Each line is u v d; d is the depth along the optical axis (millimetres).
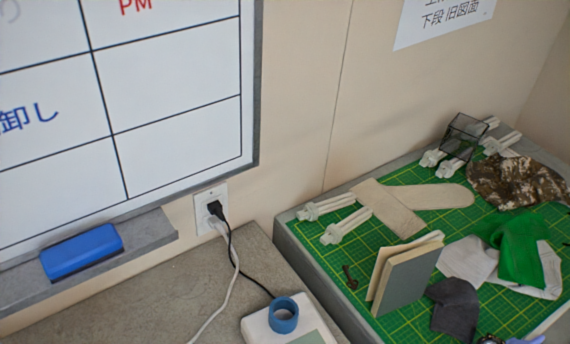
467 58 1148
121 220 804
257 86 793
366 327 901
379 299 874
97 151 699
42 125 628
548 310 944
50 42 570
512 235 1051
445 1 967
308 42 824
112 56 624
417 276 872
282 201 1073
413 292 911
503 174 1175
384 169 1213
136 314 875
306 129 965
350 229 1048
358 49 908
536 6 1183
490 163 1243
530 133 1517
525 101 1492
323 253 1013
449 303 894
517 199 1127
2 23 529
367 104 1032
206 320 872
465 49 1119
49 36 566
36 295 697
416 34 977
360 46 906
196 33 673
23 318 839
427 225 1084
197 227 947
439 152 1224
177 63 685
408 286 884
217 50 710
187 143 787
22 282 719
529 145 1310
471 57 1155
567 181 1215
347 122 1031
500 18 1123
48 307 858
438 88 1157
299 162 1020
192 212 921
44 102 611
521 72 1355
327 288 979
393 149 1214
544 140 1485
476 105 1322
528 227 1072
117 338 841
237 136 843
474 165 1232
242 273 942
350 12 841
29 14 539
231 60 735
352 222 1043
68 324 855
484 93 1306
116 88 655
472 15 1048
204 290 916
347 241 1039
